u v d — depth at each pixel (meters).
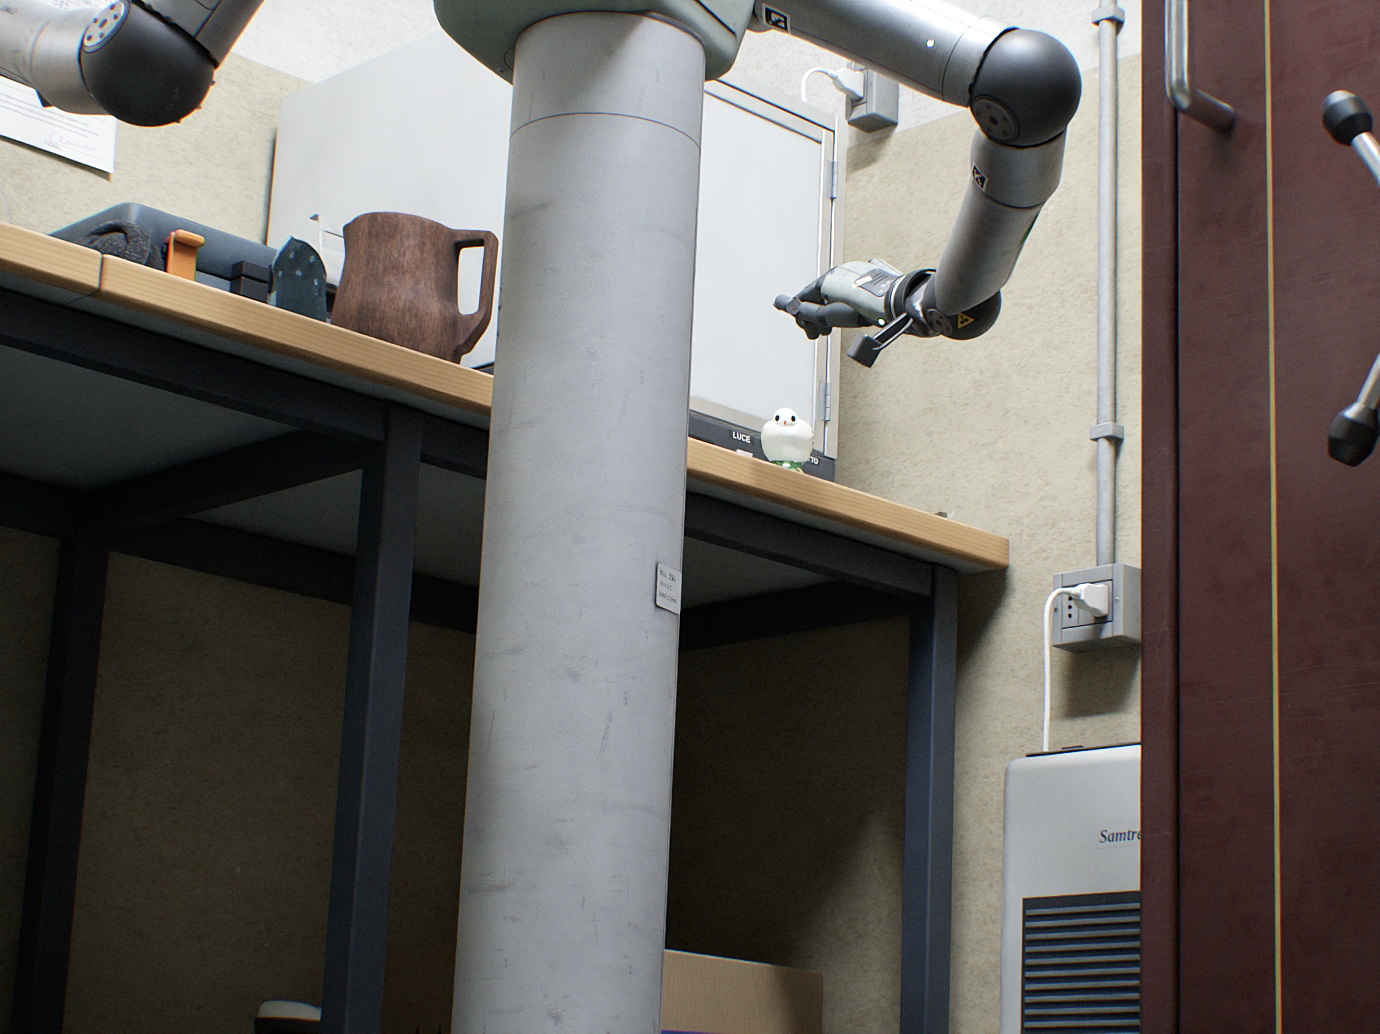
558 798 1.888
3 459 2.748
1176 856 1.956
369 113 3.015
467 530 2.956
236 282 2.599
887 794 3.094
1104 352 2.969
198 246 2.558
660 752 1.937
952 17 2.220
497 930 1.878
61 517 2.832
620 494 1.949
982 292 2.435
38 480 2.824
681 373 2.013
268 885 3.020
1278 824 1.892
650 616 1.945
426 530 2.964
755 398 2.976
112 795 2.895
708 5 2.122
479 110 2.864
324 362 2.375
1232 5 2.074
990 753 2.996
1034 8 3.182
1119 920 2.426
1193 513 2.001
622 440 1.959
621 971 1.875
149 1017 2.886
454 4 2.067
